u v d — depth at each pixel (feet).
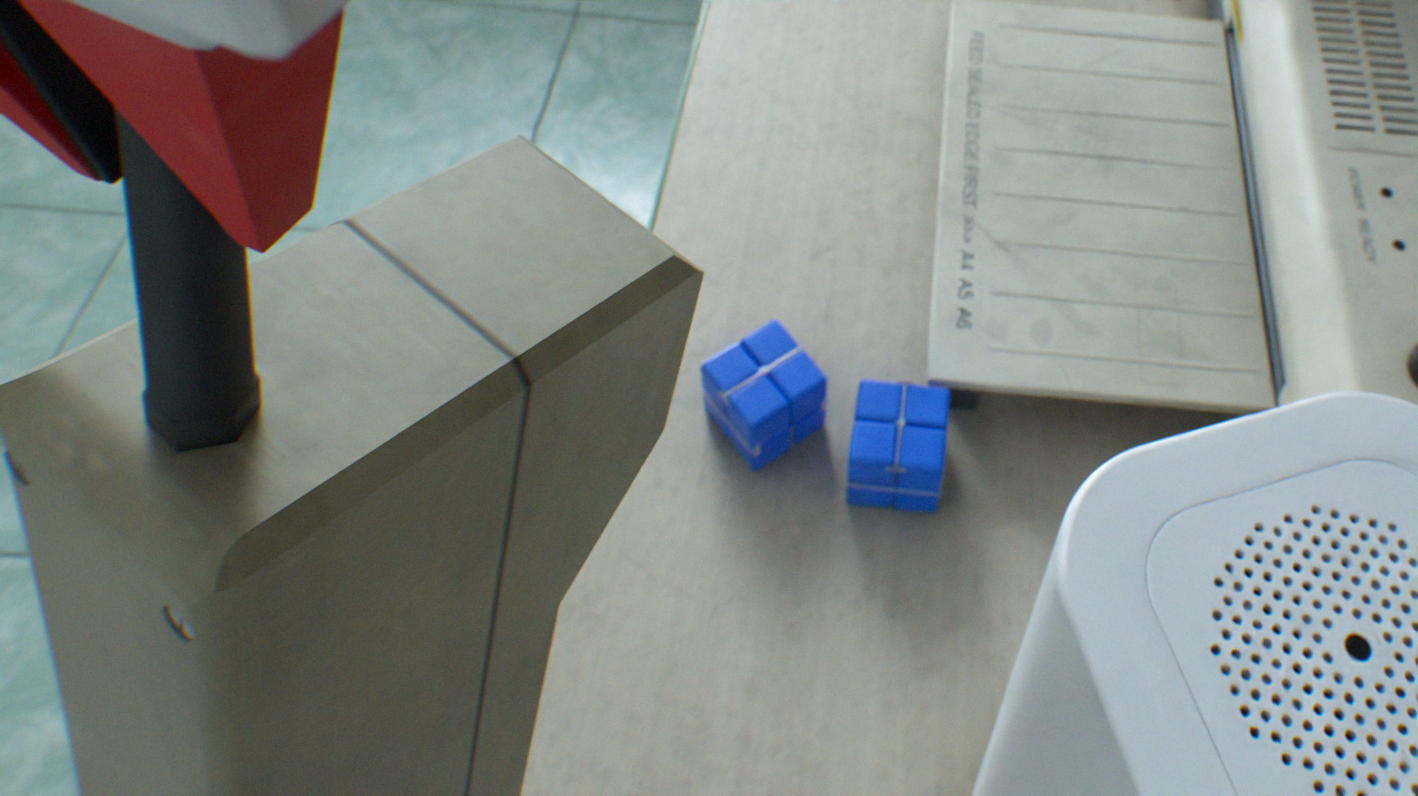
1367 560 0.991
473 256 0.690
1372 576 0.983
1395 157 2.012
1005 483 1.885
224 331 0.532
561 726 1.626
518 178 0.741
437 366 0.633
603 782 1.590
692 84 2.336
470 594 0.739
